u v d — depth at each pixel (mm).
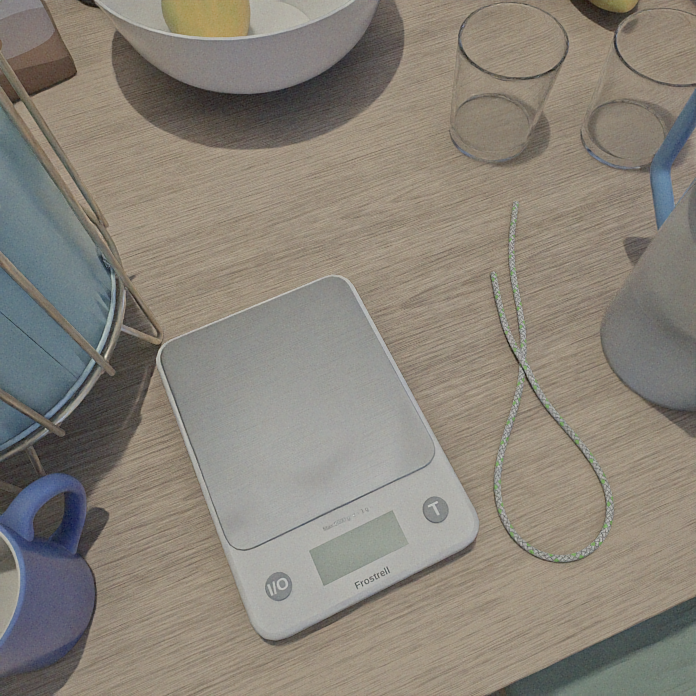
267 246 487
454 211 498
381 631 373
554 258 478
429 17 591
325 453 392
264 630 352
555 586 381
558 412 427
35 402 339
